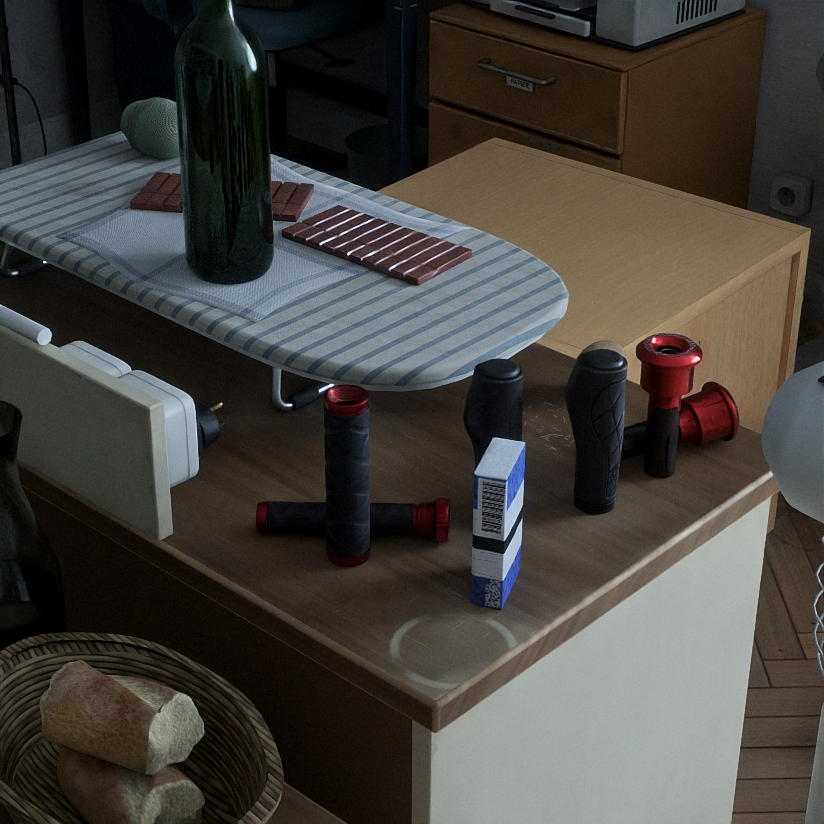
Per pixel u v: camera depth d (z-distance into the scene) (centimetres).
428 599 126.7
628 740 141.8
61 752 122.9
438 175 272.2
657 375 136.0
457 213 259.4
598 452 133.6
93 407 132.4
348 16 370.4
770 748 242.2
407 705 118.5
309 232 159.2
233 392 153.2
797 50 337.9
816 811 126.3
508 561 125.0
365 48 417.8
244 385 154.3
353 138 373.9
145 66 416.3
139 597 139.3
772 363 262.4
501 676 121.2
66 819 121.9
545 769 133.1
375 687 120.3
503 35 323.4
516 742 128.4
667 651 141.6
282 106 392.1
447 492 139.2
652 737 144.9
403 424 148.5
